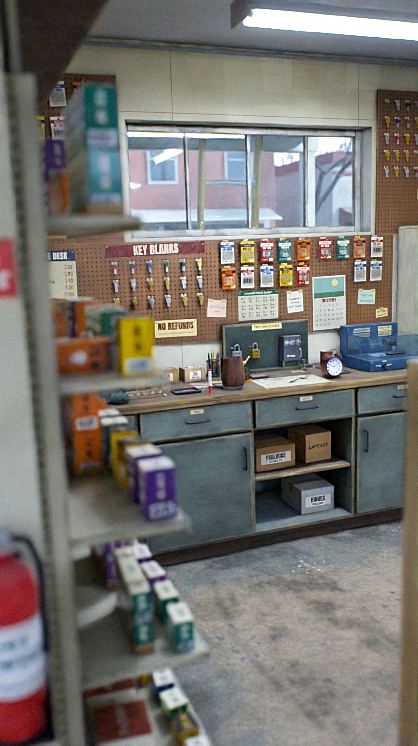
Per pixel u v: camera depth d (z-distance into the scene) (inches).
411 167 173.51
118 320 53.69
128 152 153.70
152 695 75.00
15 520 48.25
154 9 127.06
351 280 172.99
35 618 45.96
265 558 146.49
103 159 50.64
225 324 163.03
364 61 162.33
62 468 51.62
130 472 61.51
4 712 45.59
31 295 48.69
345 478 158.80
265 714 97.90
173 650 60.35
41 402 50.23
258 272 163.73
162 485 56.91
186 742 64.71
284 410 145.98
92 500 62.45
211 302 160.82
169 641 61.75
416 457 49.05
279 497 169.60
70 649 54.36
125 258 151.98
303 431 159.28
